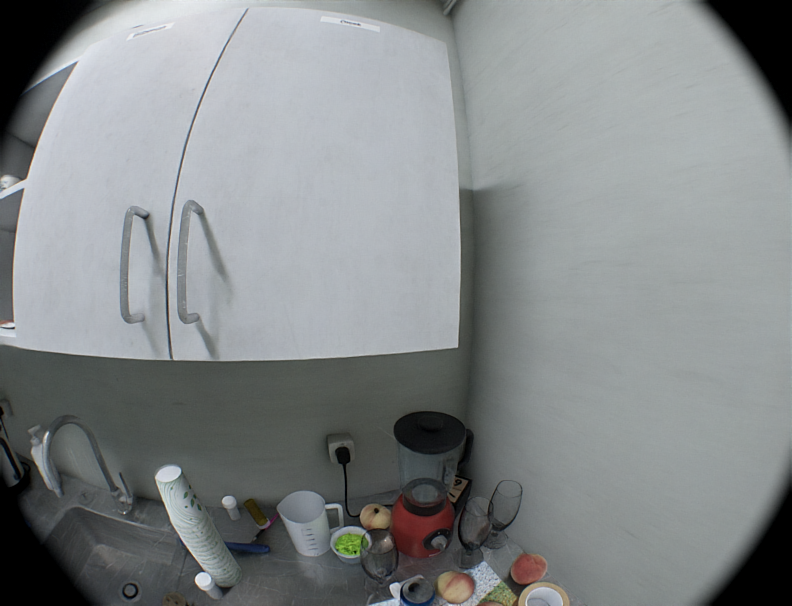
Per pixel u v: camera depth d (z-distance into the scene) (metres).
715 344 0.165
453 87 0.675
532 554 0.327
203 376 0.474
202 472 0.463
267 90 0.235
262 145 0.245
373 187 0.303
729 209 0.128
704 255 0.180
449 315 0.356
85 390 0.314
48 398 0.228
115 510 0.252
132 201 0.184
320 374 0.584
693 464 0.156
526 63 0.418
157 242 0.206
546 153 0.444
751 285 0.110
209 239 0.234
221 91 0.209
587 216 0.379
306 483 0.578
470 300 0.733
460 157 0.695
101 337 0.175
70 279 0.146
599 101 0.287
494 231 0.641
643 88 0.194
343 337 0.302
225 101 0.215
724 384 0.142
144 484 0.378
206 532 0.248
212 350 0.242
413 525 0.413
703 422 0.162
